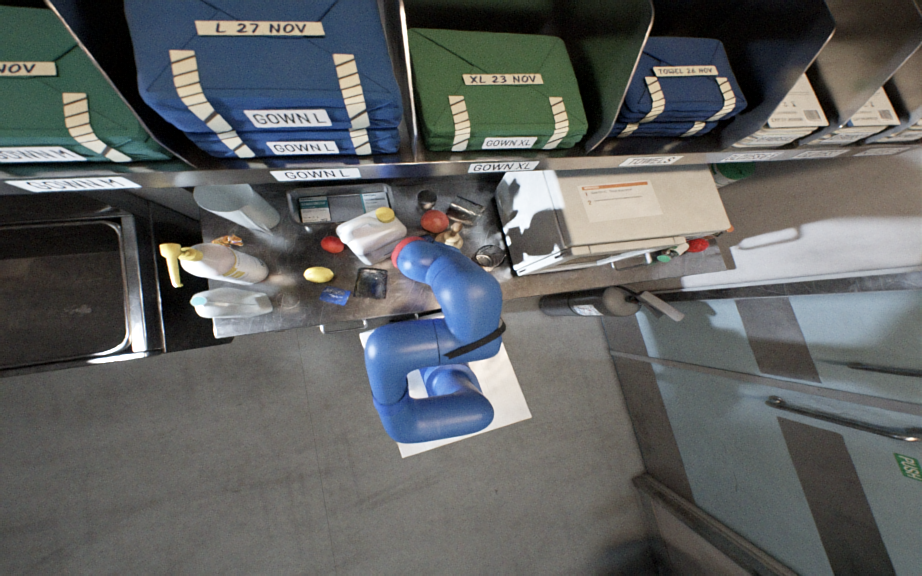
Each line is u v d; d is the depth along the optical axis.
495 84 0.334
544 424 1.611
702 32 0.418
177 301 0.700
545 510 1.535
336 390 1.462
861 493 0.809
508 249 0.777
